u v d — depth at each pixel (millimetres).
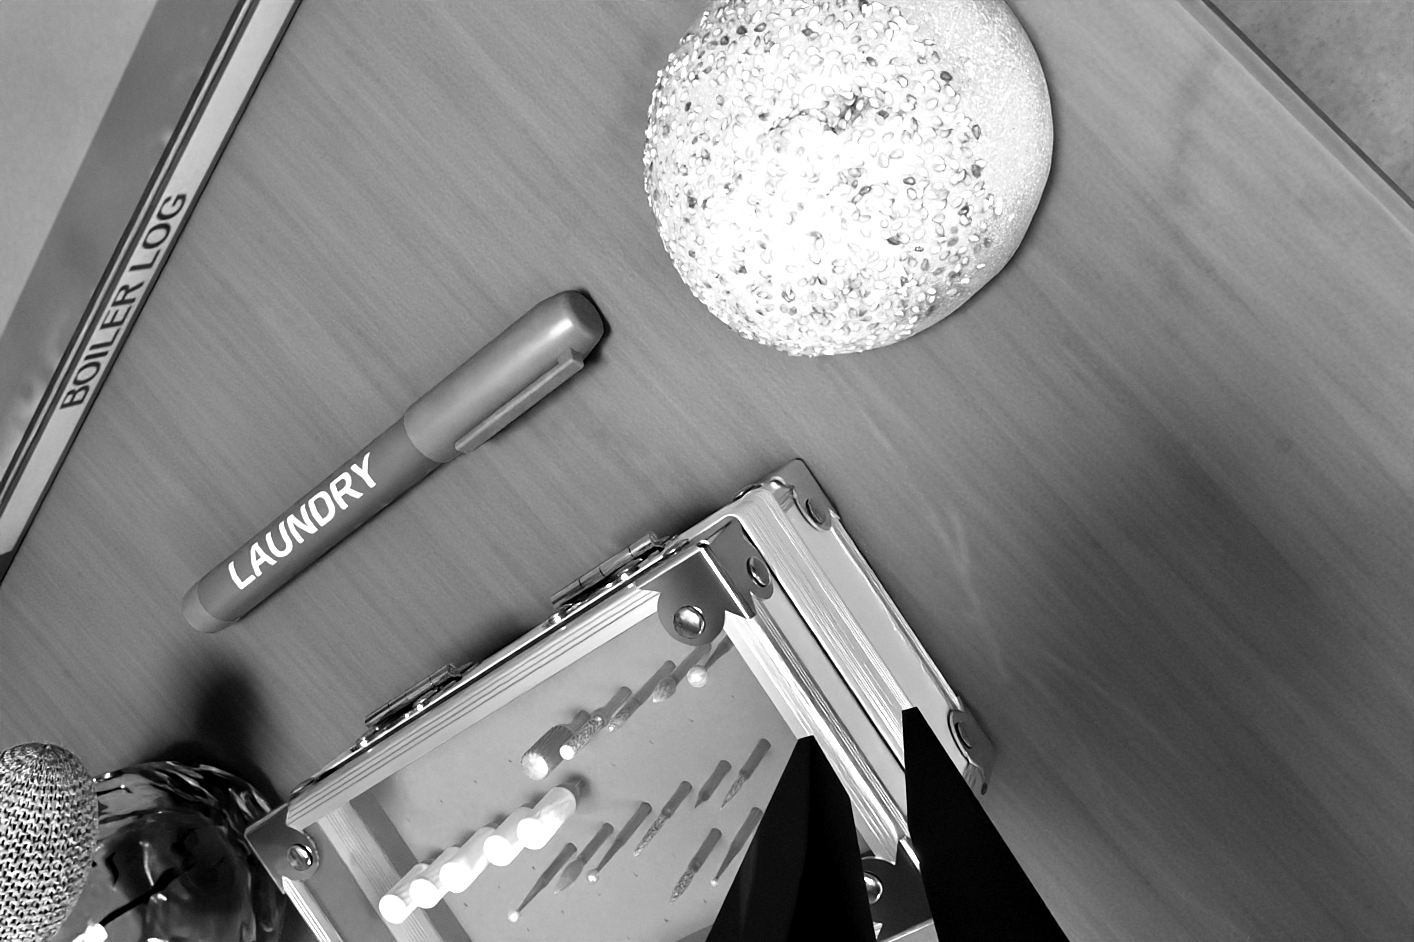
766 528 232
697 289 238
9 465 318
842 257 217
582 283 272
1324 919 253
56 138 289
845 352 238
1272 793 250
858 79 209
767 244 220
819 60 210
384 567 307
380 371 294
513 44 265
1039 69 220
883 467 260
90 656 347
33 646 353
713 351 266
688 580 214
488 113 270
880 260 217
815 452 264
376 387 296
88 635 345
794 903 103
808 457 265
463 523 297
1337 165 221
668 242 238
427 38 271
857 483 263
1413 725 239
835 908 111
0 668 359
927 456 257
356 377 297
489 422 271
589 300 273
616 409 277
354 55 277
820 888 109
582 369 277
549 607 295
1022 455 250
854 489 264
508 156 271
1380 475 230
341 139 283
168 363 314
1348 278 224
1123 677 255
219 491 318
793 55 211
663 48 254
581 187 267
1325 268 225
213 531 322
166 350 313
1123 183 233
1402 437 228
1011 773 267
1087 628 255
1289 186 224
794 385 262
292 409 305
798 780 116
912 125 209
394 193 282
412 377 292
